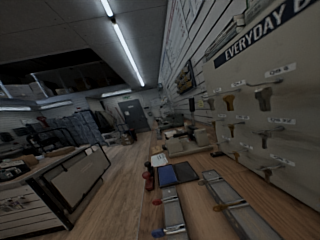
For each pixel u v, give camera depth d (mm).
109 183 1416
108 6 758
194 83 865
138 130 4458
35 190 758
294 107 156
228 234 180
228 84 263
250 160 284
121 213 942
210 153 431
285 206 204
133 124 4378
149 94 4117
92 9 779
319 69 122
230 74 246
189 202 252
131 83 2838
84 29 930
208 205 236
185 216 223
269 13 145
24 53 1062
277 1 134
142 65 1882
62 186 925
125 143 3039
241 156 314
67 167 1059
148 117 4348
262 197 229
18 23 771
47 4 692
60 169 989
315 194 169
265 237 132
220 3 424
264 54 168
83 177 1159
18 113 3326
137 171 1568
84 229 866
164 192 268
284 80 156
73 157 1163
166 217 206
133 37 1149
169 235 176
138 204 999
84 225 900
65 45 1067
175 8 756
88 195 1175
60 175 941
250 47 184
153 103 4210
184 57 905
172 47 1077
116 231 801
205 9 507
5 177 746
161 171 382
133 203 1021
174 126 1135
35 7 695
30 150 3039
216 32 493
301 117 152
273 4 139
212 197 253
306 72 132
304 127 153
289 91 155
